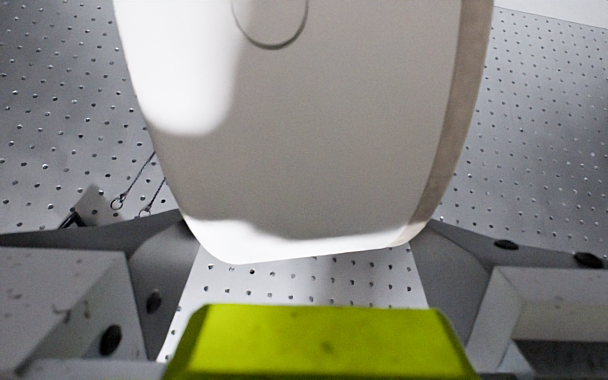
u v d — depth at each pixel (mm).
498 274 69
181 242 99
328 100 69
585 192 499
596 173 515
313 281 393
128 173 409
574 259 80
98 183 399
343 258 408
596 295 64
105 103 439
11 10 471
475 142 504
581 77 591
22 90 429
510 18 623
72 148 410
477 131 512
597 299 62
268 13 60
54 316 50
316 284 392
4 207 374
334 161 78
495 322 69
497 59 580
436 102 73
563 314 62
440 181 88
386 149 78
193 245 110
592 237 471
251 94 66
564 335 65
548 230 465
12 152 398
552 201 484
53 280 58
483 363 73
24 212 375
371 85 69
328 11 62
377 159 80
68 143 412
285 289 385
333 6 62
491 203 468
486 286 73
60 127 418
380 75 68
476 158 493
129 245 73
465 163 487
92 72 453
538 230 464
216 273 381
